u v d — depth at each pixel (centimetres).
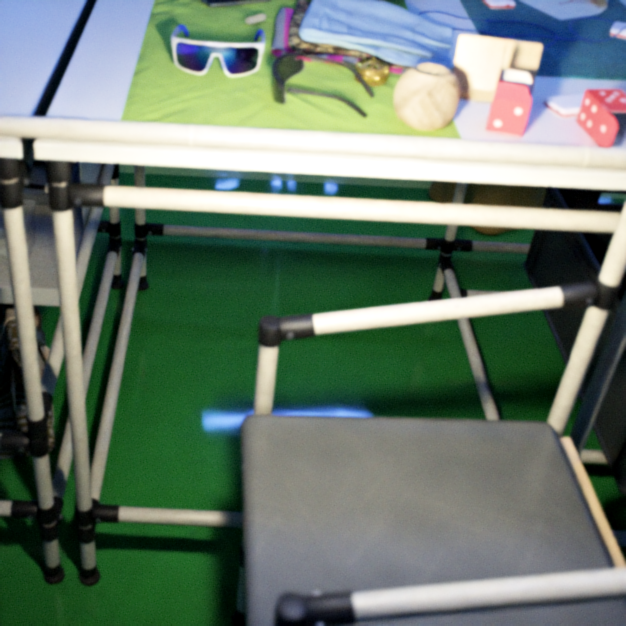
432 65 123.7
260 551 111.5
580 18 164.4
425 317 122.8
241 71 135.8
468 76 131.8
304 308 246.5
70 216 123.7
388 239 239.1
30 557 176.3
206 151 116.2
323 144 115.3
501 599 86.2
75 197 120.6
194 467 197.5
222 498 190.7
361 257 268.3
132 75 135.0
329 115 126.7
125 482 193.0
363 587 107.9
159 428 206.6
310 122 124.6
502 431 130.7
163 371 222.6
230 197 121.1
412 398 219.0
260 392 131.0
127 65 138.0
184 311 242.8
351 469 123.3
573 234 206.7
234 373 223.3
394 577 109.3
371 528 115.2
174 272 257.4
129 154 116.3
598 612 106.7
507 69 124.6
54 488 170.7
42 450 150.4
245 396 216.7
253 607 105.3
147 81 133.3
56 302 178.7
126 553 178.2
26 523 183.0
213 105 127.5
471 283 260.1
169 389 217.4
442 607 86.6
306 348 232.6
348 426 130.0
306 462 123.9
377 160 116.5
